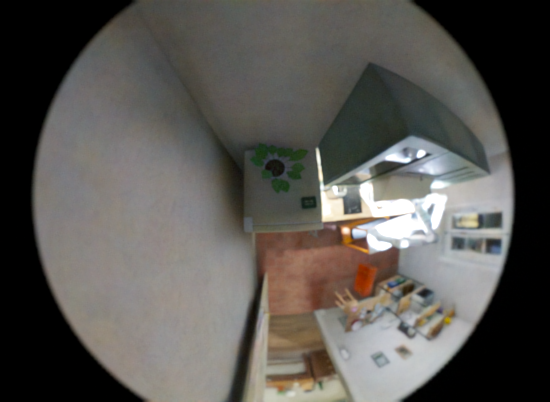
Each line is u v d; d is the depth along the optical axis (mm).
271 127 726
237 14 145
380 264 2166
